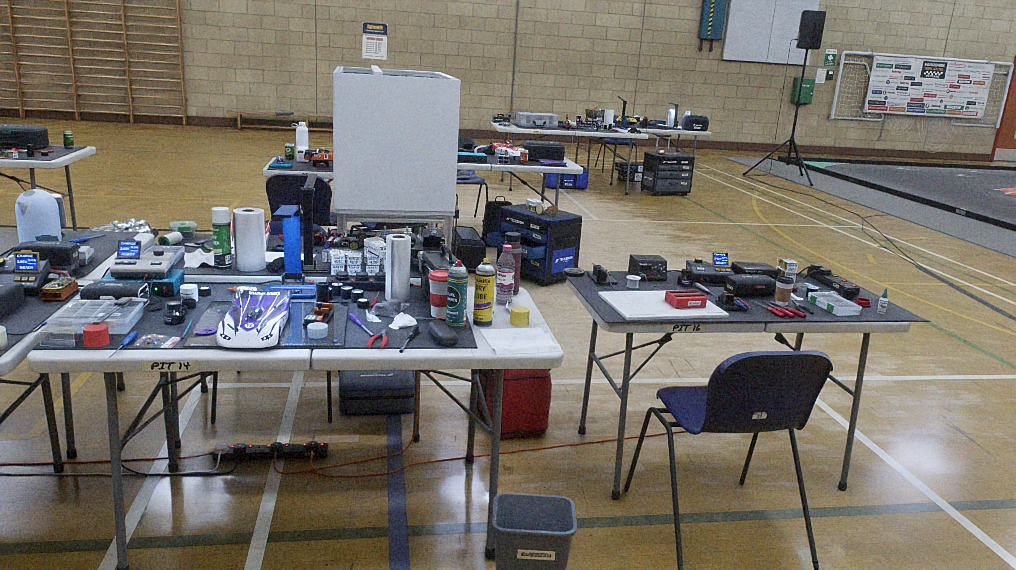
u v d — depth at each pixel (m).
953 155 16.016
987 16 15.252
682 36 14.361
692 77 14.624
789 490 3.096
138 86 13.072
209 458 3.047
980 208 10.190
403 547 2.587
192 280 2.883
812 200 9.968
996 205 10.525
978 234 8.464
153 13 12.782
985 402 4.070
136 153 10.096
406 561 2.519
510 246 2.732
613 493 2.943
